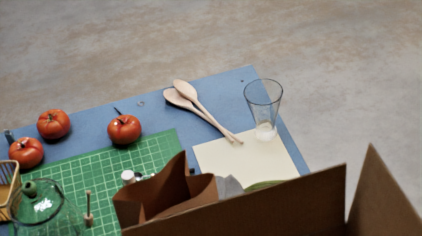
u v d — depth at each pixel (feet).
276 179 4.757
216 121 5.192
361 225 3.277
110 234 4.548
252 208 3.165
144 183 3.466
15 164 5.023
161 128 5.307
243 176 4.814
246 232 3.272
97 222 4.641
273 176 4.782
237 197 3.082
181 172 3.680
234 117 5.309
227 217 3.154
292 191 3.170
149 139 5.214
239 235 3.271
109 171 5.001
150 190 3.530
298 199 3.223
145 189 3.506
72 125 5.455
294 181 3.127
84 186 4.913
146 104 5.548
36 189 4.112
